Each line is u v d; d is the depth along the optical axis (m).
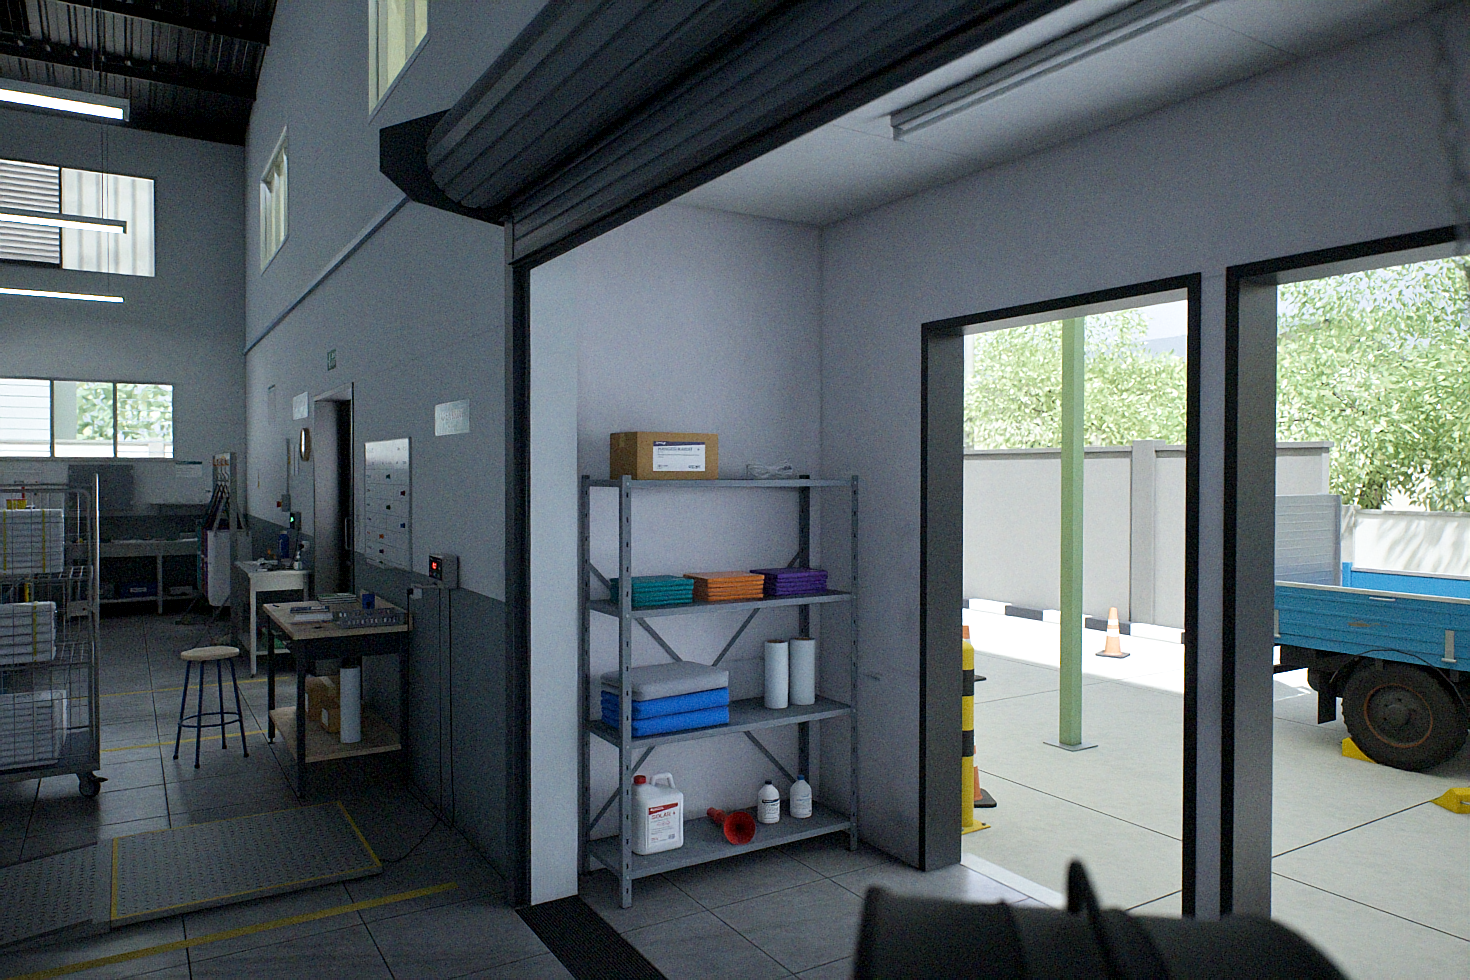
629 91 2.718
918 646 4.409
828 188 4.324
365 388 6.710
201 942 3.710
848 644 4.834
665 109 2.850
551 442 4.051
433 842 4.715
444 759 5.116
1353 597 6.069
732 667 4.760
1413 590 7.115
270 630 6.358
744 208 4.654
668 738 4.100
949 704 4.430
